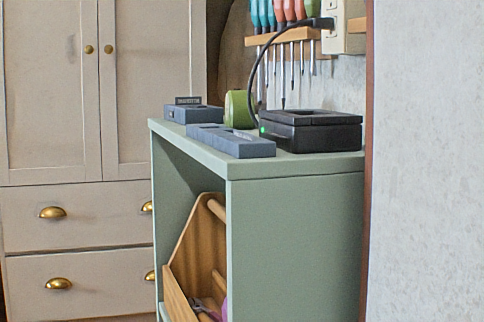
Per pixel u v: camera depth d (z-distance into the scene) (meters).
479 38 0.402
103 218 2.108
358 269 0.624
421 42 0.475
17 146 1.992
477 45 0.405
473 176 0.418
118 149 2.098
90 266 2.116
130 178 2.116
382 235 0.553
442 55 0.448
